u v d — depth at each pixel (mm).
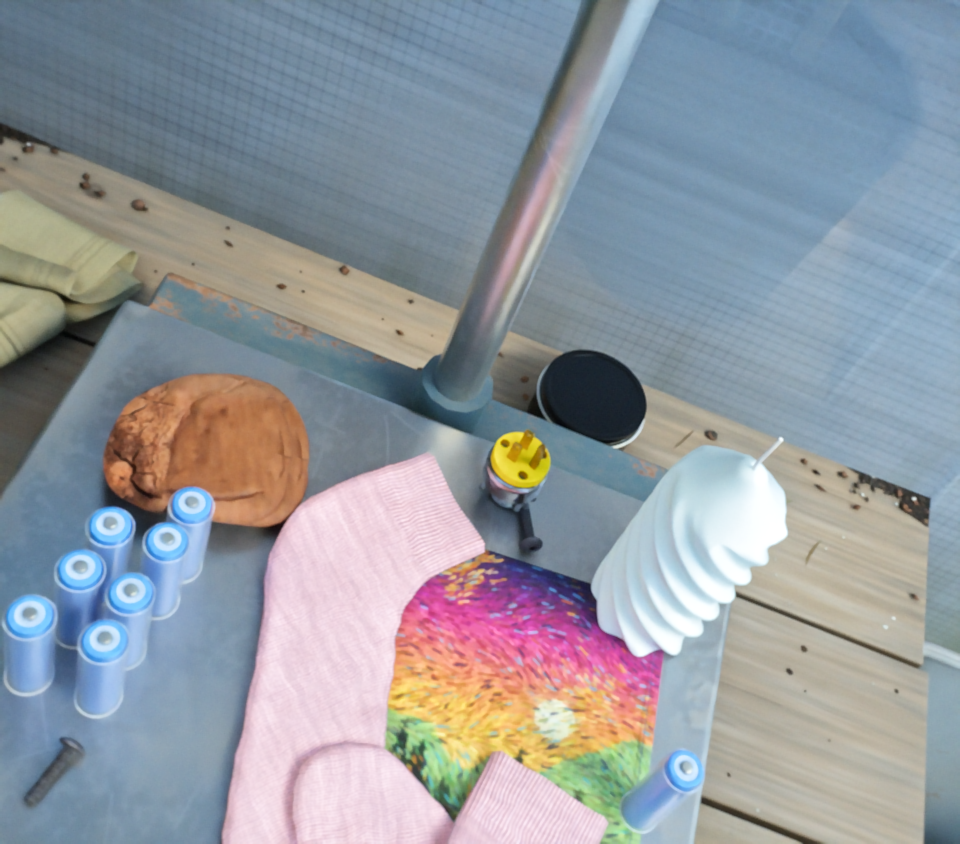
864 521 962
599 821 668
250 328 829
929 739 1089
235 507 693
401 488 740
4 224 862
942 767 1115
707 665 752
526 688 706
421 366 920
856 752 846
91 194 919
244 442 716
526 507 766
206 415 720
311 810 621
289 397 771
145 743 633
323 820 620
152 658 657
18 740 617
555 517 779
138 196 931
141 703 643
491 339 754
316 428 764
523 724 694
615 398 902
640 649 734
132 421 707
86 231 880
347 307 930
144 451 697
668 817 692
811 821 808
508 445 753
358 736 655
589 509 790
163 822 615
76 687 638
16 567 664
